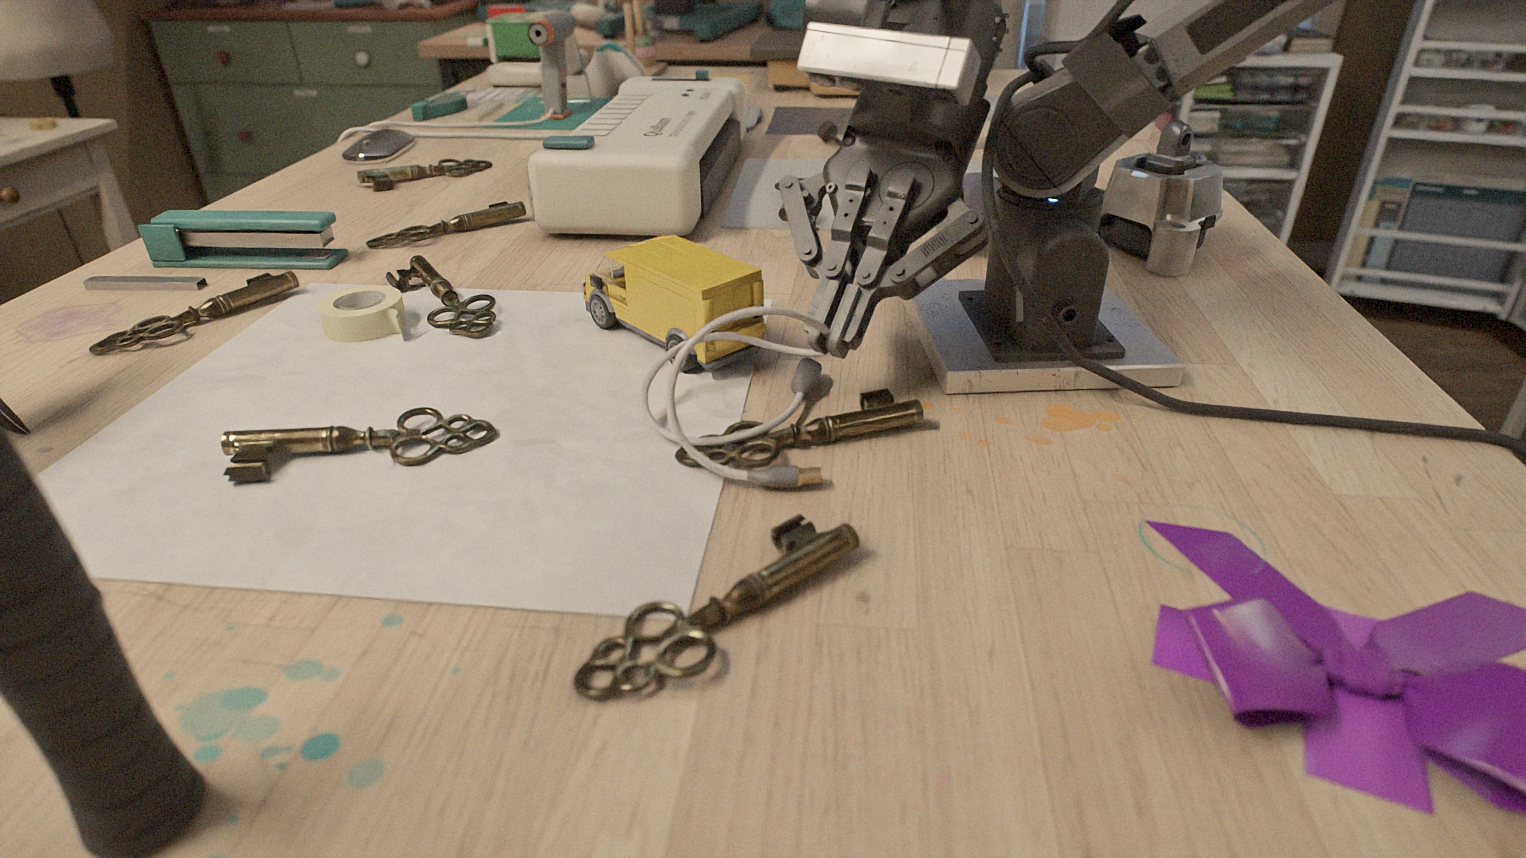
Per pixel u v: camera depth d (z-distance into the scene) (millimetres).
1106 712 336
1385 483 460
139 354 601
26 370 583
